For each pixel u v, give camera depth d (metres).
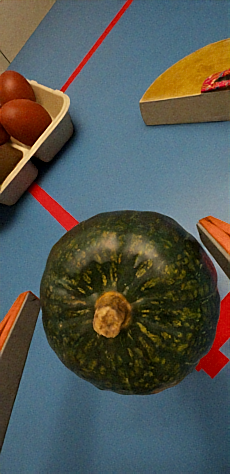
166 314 0.054
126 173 0.213
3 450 0.177
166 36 0.254
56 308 0.061
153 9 0.288
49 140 0.260
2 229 0.291
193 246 0.061
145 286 0.056
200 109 0.177
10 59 0.587
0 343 0.062
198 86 0.168
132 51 0.279
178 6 0.262
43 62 0.419
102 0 0.379
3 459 0.174
